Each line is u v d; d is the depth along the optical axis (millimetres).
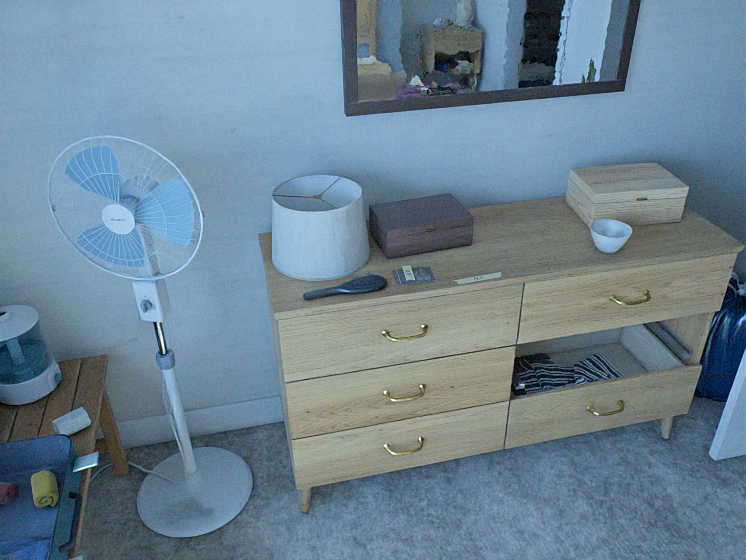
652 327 2384
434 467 2363
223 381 2427
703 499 2226
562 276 1887
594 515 2178
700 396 2650
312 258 1827
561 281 1904
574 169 2190
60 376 2035
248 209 2105
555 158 2271
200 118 1925
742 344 2433
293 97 1957
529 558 2048
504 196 2301
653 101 2246
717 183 2490
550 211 2201
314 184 1996
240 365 2408
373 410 1991
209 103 1909
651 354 2450
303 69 1922
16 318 1924
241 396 2482
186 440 2147
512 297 1892
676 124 2314
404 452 2053
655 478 2305
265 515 2199
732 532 2115
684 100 2272
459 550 2075
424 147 2136
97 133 1880
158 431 2458
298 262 1843
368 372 1910
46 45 1737
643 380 2206
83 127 1863
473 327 1915
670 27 2122
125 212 1646
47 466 1772
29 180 1903
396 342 1877
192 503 2201
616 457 2389
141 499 2233
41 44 1733
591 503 2219
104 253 1725
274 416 2551
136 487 2308
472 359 1978
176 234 1709
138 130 1902
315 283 1845
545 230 2088
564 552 2063
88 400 2004
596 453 2406
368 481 2314
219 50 1842
